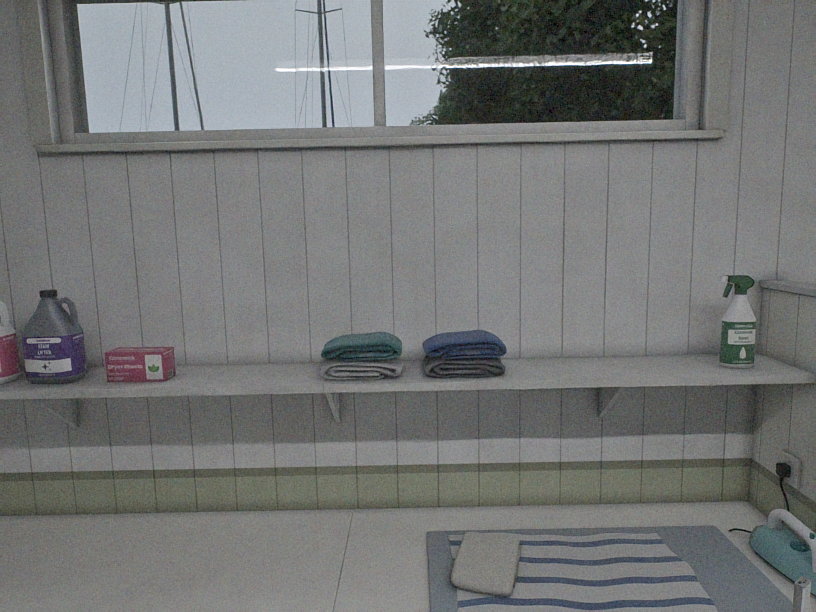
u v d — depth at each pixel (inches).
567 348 72.98
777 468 67.20
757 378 62.57
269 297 72.13
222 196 70.42
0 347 65.01
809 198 70.38
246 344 72.95
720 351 66.67
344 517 73.65
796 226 70.85
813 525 63.38
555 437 74.60
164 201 70.51
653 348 72.97
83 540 69.53
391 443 74.74
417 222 70.83
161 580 61.28
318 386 62.75
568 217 70.73
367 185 70.22
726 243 71.15
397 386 62.74
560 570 60.68
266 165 69.90
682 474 75.28
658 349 72.99
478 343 64.04
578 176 70.05
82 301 72.22
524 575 59.93
